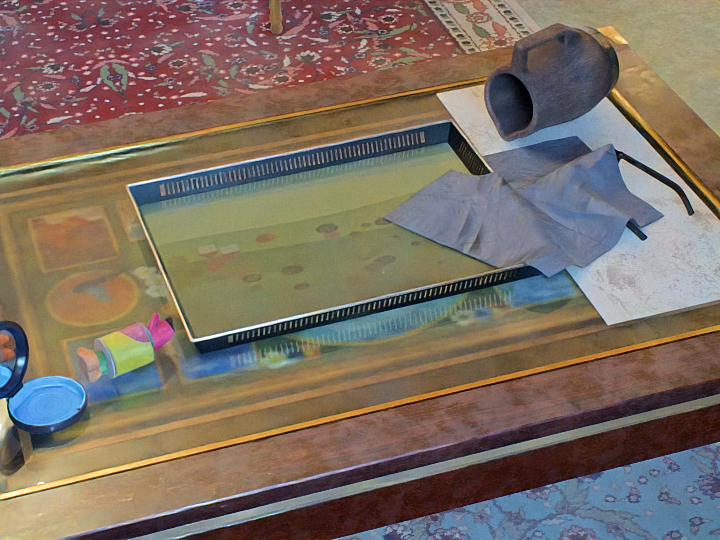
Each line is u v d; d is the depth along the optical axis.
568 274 2.102
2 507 1.768
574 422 1.874
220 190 2.269
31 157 2.362
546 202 2.201
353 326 2.025
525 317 2.030
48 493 1.783
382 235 2.166
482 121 2.408
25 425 1.855
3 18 3.767
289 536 1.837
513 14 3.711
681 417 1.933
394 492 1.851
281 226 2.191
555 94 2.299
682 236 2.150
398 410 1.880
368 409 1.880
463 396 1.897
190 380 1.948
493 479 1.890
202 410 1.902
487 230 2.159
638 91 2.468
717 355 1.945
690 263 2.100
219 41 3.644
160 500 1.769
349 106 2.458
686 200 2.186
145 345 1.931
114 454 1.845
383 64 3.535
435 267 2.103
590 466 1.930
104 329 2.035
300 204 2.234
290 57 3.573
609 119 2.402
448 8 3.745
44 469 1.828
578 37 2.332
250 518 1.803
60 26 3.726
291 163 2.294
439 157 2.323
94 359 1.908
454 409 1.878
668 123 2.389
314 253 2.137
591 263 2.106
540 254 2.065
